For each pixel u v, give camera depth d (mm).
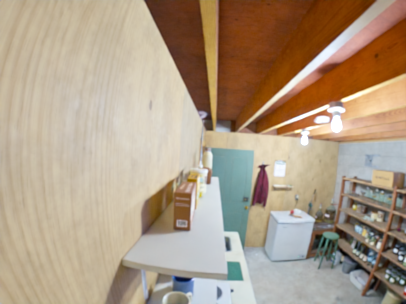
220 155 3149
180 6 584
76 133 208
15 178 113
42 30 114
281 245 2685
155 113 536
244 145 3256
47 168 159
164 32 772
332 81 940
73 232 198
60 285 150
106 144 288
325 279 2026
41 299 110
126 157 369
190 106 1230
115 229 320
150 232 486
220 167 3148
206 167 1505
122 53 297
